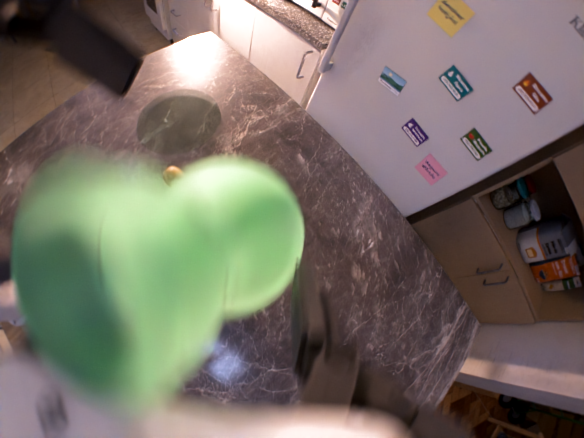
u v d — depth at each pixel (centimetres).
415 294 58.8
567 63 17.4
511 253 68.3
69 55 5.2
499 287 77.1
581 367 35.4
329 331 7.0
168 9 123.4
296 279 8.8
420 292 59.4
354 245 58.6
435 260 64.2
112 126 51.5
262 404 41.1
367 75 53.9
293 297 9.5
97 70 6.1
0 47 109.1
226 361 42.7
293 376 44.9
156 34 161.0
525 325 72.0
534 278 70.1
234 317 46.3
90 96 52.1
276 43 80.0
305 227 56.7
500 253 70.3
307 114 68.5
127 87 7.4
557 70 19.4
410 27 36.6
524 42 21.4
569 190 38.3
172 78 61.2
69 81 124.3
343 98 65.6
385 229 62.5
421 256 63.2
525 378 52.4
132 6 170.2
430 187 60.2
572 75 17.7
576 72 16.9
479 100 35.5
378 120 61.1
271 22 73.4
